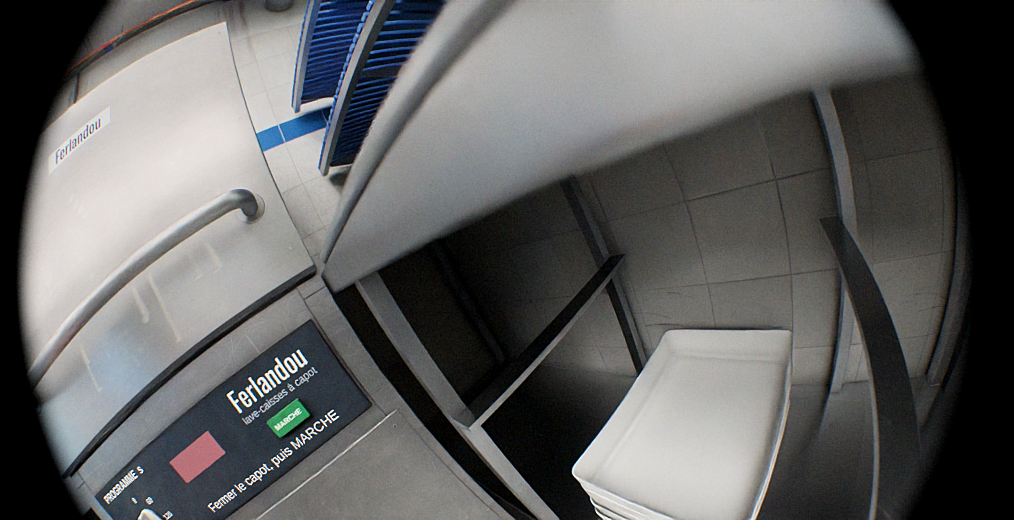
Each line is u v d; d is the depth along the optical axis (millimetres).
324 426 350
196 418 233
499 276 1102
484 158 71
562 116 51
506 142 64
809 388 413
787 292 429
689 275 594
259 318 323
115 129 142
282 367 328
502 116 60
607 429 457
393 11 406
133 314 185
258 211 316
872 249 245
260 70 806
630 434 478
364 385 404
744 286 503
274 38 823
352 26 656
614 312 811
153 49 407
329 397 362
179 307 237
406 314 1171
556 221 790
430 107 73
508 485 455
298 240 352
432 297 1250
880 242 226
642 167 550
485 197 79
